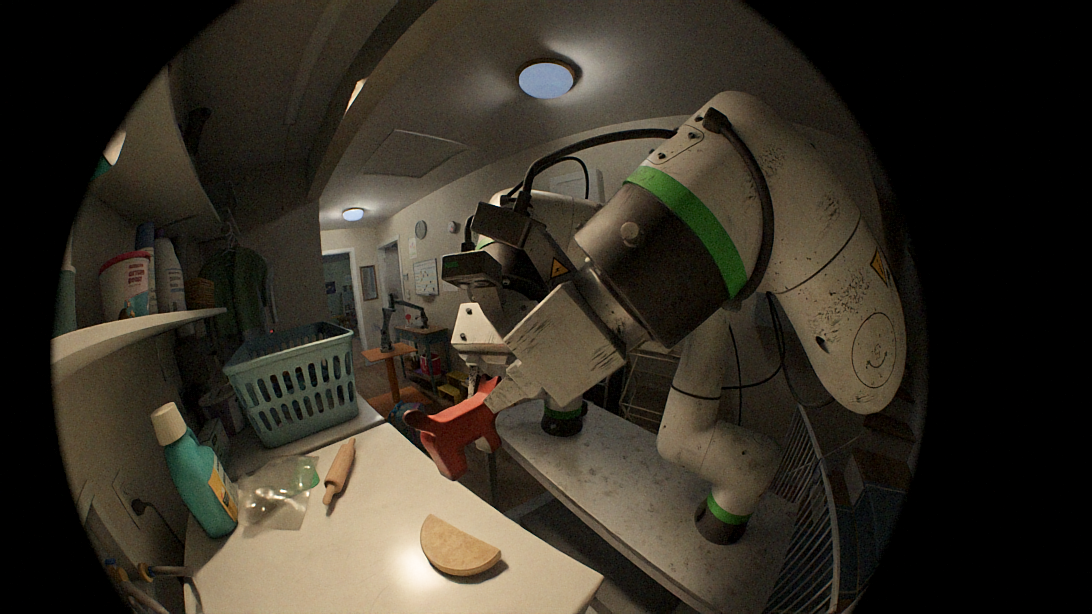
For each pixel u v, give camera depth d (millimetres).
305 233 1471
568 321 146
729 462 365
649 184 105
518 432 939
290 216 1357
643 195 110
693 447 437
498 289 262
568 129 1392
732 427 401
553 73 726
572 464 746
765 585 204
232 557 245
